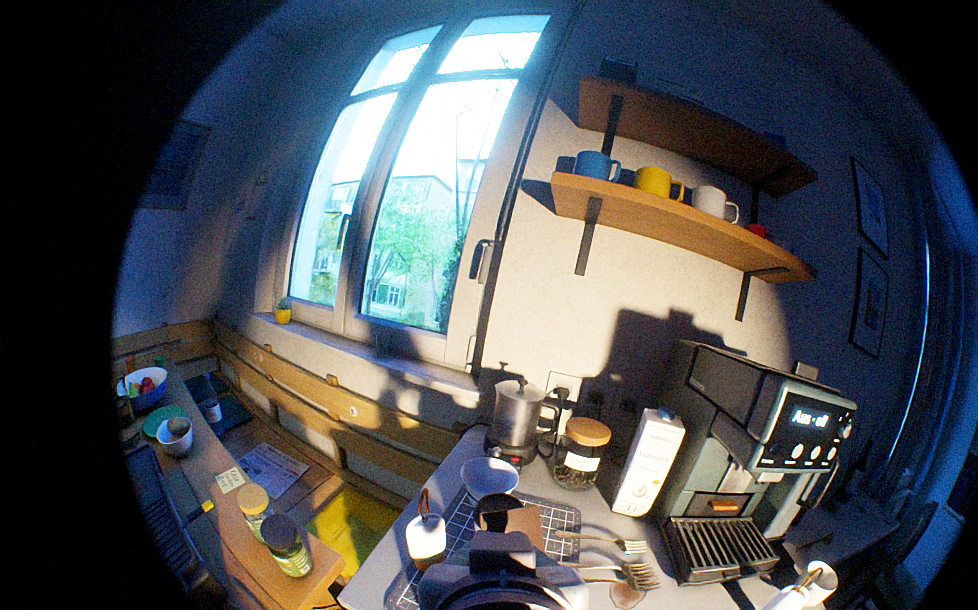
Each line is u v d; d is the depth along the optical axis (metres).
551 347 0.691
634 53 0.497
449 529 0.326
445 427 0.755
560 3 0.507
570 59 0.522
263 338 0.775
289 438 0.792
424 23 0.541
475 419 0.742
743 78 0.466
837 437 0.228
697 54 0.466
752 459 0.245
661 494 0.441
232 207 0.669
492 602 0.071
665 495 0.424
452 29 0.561
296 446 0.776
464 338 0.808
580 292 0.662
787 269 0.448
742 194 0.574
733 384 0.329
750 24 0.333
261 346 0.785
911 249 0.458
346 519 0.569
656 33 0.458
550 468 0.560
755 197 0.564
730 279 0.624
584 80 0.380
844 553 0.325
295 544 0.217
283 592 0.151
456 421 0.737
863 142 0.402
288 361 0.777
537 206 0.629
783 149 0.363
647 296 0.652
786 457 0.237
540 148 0.598
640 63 0.506
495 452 0.499
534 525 0.262
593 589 0.272
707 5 0.342
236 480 0.267
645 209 0.451
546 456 0.592
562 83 0.547
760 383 0.272
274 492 0.506
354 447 0.747
